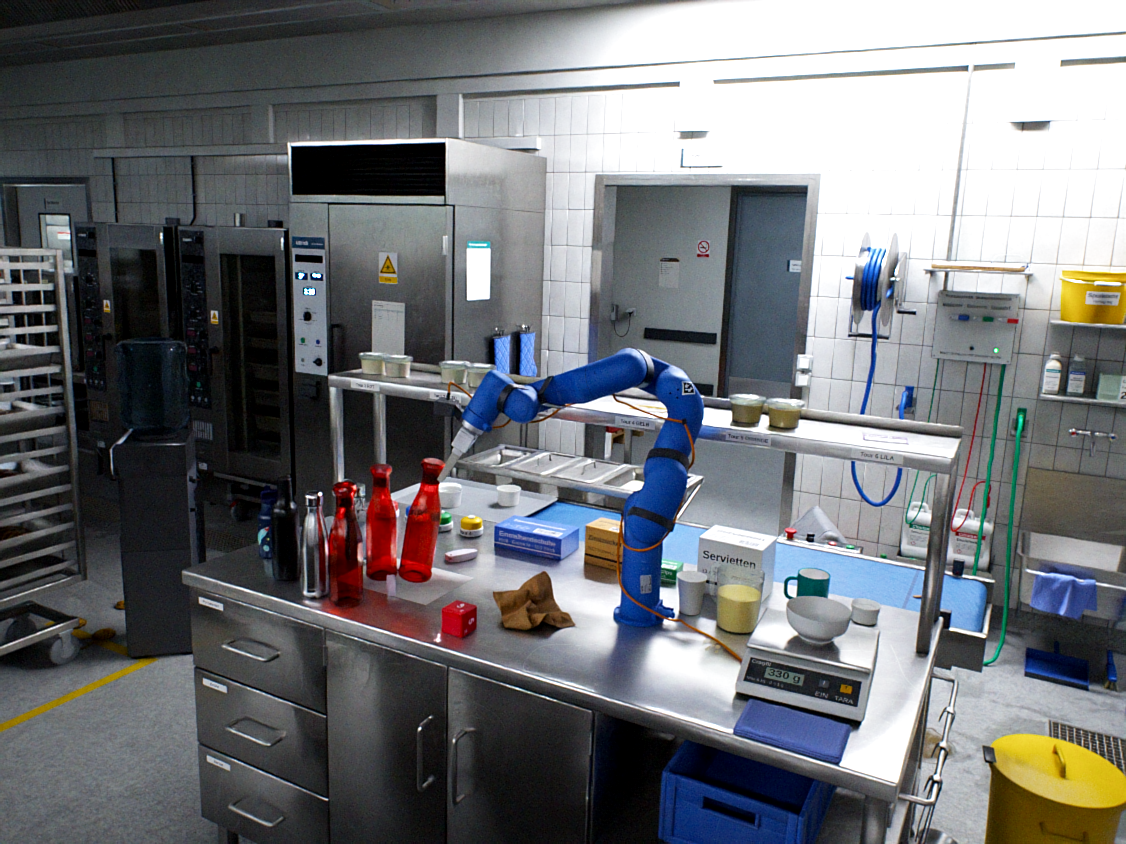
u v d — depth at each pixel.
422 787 1.989
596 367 1.996
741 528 5.658
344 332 4.672
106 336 5.783
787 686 1.734
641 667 1.870
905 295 4.253
